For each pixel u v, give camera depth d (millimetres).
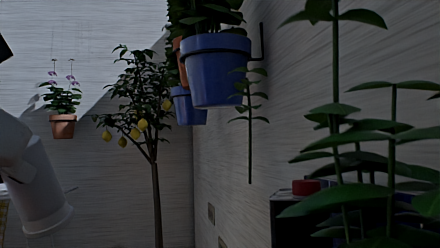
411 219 220
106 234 2651
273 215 429
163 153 2756
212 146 1818
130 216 2686
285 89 781
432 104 369
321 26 611
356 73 507
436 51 362
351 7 518
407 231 177
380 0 451
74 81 2590
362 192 157
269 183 905
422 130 154
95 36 2737
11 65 2626
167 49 1693
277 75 831
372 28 469
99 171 2673
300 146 706
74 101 2590
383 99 449
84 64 2710
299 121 708
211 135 1845
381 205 198
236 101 866
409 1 399
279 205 427
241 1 986
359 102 501
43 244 2576
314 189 430
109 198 2671
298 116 713
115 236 2660
